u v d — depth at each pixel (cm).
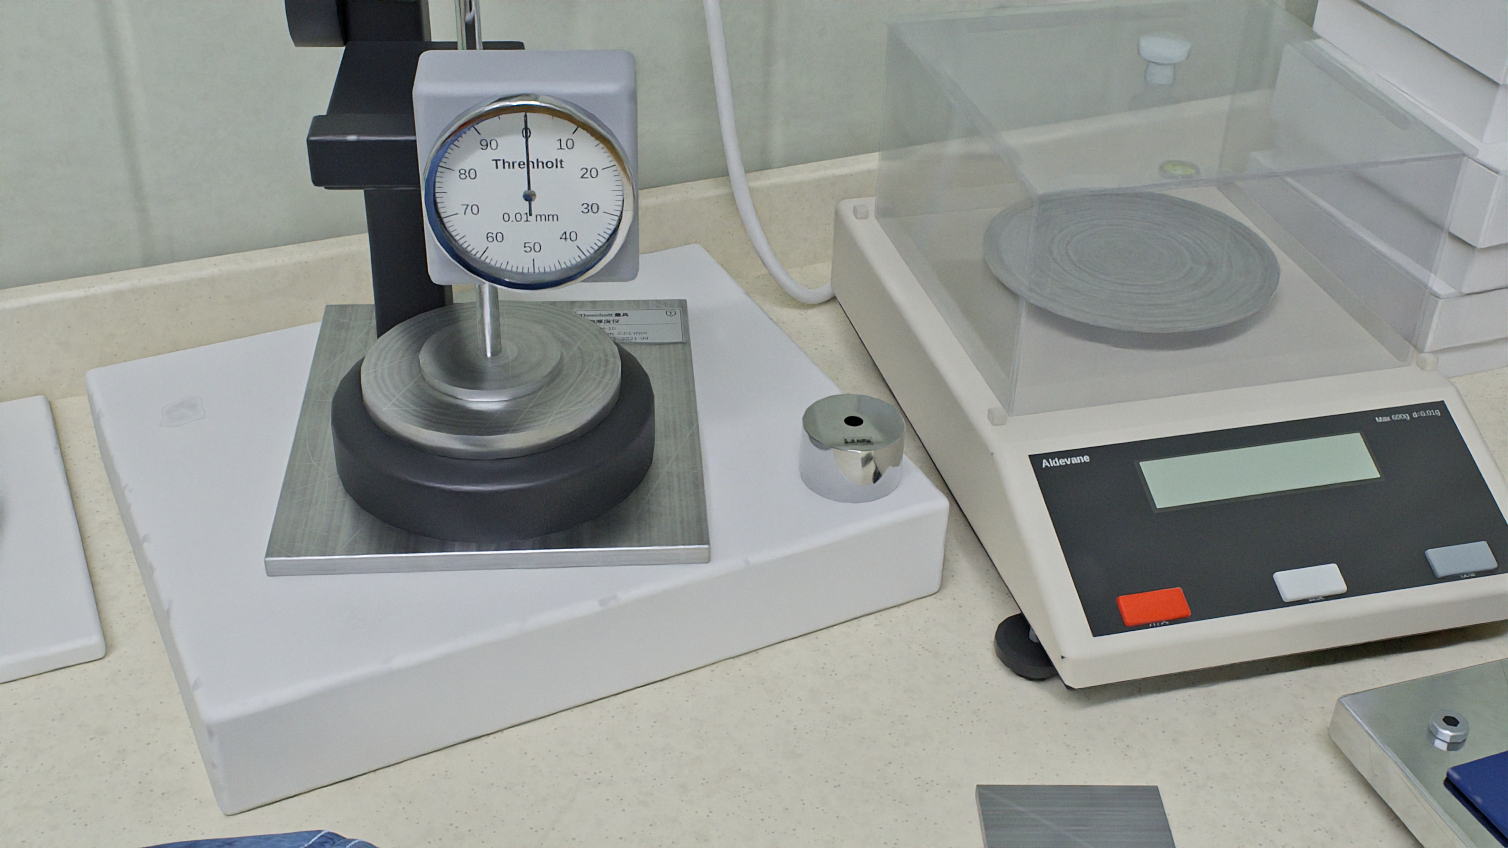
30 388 75.2
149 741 59.2
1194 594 60.8
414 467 59.4
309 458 63.8
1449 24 75.6
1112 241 73.2
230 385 69.2
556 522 60.4
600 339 64.4
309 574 59.5
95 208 74.0
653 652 61.2
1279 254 75.8
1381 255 80.4
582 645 59.5
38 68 70.1
